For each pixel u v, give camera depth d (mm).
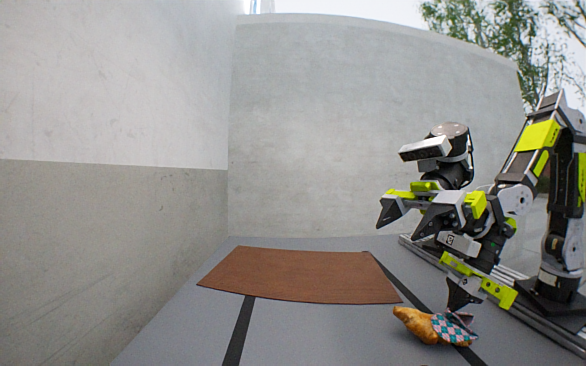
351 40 1546
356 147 1535
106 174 412
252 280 510
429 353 212
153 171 622
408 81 1526
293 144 1550
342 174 1536
